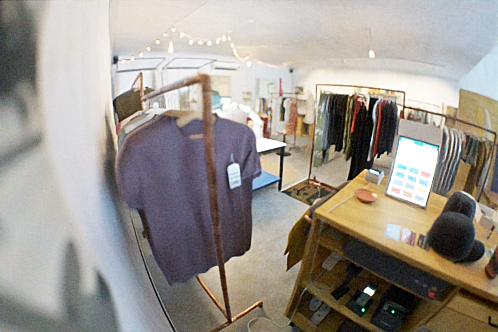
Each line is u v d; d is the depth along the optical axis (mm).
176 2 1511
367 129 1686
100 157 706
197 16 1995
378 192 709
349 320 616
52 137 186
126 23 1715
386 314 417
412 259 334
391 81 3773
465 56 1022
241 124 646
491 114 980
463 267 209
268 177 2665
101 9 633
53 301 60
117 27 1740
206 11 1869
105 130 1143
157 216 570
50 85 170
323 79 5579
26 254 54
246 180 753
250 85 5540
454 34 791
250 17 2130
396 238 424
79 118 380
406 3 865
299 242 983
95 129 665
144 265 1270
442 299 235
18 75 57
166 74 3697
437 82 2632
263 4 1715
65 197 179
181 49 3582
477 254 187
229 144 646
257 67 5498
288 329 881
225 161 661
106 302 161
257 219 2108
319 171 3443
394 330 371
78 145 348
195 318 966
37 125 106
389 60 3012
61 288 80
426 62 2167
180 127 551
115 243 512
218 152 625
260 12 1953
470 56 913
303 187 2647
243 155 702
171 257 652
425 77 2888
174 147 536
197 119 571
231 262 1500
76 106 349
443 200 552
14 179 60
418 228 437
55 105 199
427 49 1622
